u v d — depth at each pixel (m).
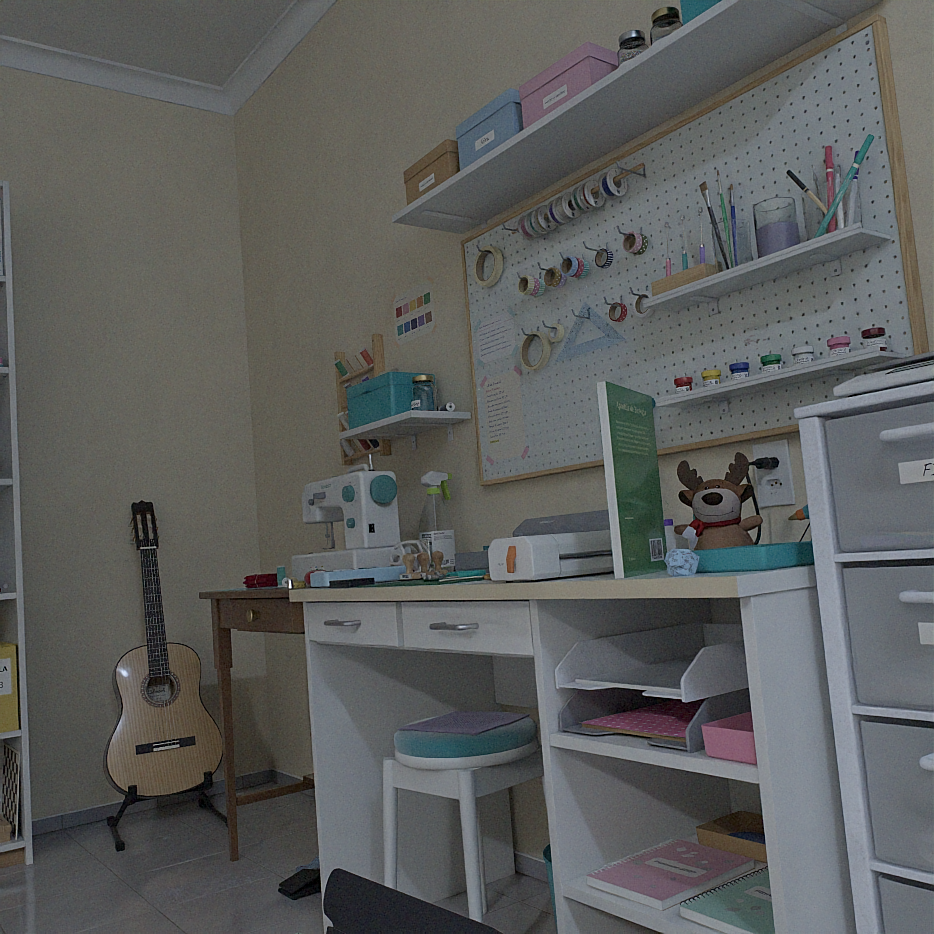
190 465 3.464
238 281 3.670
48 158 3.299
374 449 2.816
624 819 1.471
